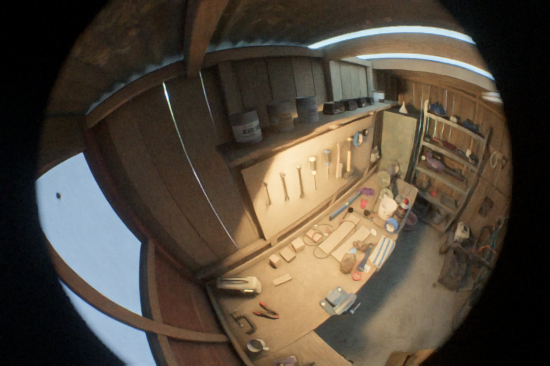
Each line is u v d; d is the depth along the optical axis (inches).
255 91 23.44
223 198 28.09
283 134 20.16
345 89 34.90
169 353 4.64
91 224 8.12
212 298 27.86
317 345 16.51
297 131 20.31
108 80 7.75
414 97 52.79
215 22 5.82
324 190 41.72
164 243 23.71
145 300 9.73
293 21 13.02
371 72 36.32
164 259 22.59
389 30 11.33
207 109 20.55
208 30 6.56
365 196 51.42
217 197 27.30
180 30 8.29
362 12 8.65
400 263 49.73
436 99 40.01
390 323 27.13
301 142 33.39
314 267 34.56
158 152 18.58
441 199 48.27
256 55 19.11
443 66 13.31
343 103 27.95
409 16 4.88
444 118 34.25
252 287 27.54
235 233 33.06
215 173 25.40
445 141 42.03
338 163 38.18
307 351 15.62
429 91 41.88
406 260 49.25
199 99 19.22
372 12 7.75
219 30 12.04
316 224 46.63
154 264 16.73
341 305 20.95
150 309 8.83
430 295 25.65
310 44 24.21
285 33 17.78
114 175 14.65
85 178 9.04
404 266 47.25
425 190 59.10
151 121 16.27
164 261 22.28
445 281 22.60
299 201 37.19
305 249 39.90
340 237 39.61
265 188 28.16
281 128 20.71
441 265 33.70
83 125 7.42
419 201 70.21
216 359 10.26
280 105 18.98
